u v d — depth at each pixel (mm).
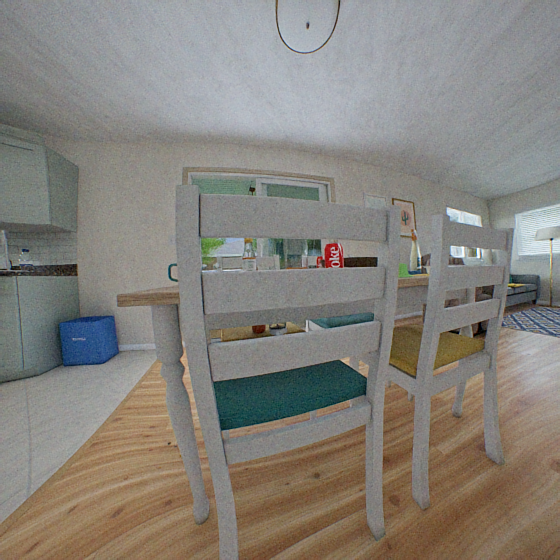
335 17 946
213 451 341
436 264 489
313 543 440
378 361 458
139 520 495
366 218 396
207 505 497
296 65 1250
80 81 1232
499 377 1108
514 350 1451
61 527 512
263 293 346
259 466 693
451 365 1389
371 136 2172
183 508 517
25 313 1249
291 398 458
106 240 1864
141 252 1992
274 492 578
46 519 533
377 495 453
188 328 306
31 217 1400
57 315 1488
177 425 459
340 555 420
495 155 2264
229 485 342
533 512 503
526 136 1923
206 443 337
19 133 1371
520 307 2997
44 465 669
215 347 331
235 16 949
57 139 1674
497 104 1531
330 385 505
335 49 1130
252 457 375
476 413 842
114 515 511
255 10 931
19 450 744
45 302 1386
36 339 1307
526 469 591
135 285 1978
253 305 343
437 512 488
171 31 997
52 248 1680
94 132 1644
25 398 1061
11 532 531
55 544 488
